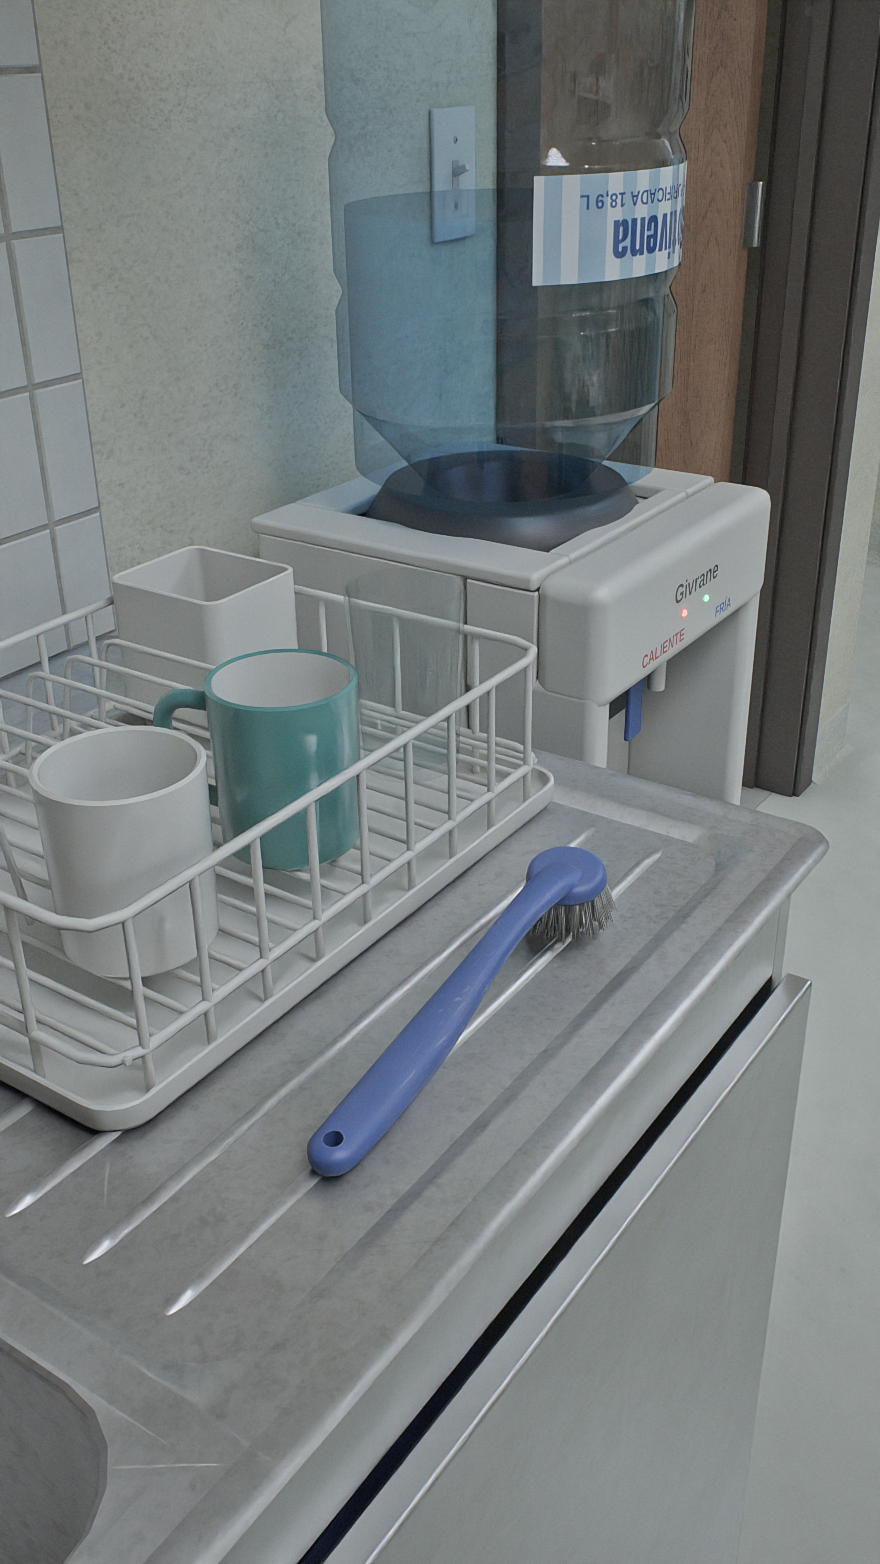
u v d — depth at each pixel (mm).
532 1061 652
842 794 2745
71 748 667
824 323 2341
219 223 1111
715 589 1151
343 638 1145
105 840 618
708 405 2447
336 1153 580
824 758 2839
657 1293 764
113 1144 608
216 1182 587
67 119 969
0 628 1025
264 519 1148
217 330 1139
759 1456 1469
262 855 735
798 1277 1680
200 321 1121
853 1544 1382
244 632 876
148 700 915
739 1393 991
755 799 2727
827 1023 2110
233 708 698
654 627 1070
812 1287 1666
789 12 2183
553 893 707
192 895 614
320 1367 496
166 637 880
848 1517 1407
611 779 884
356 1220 566
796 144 2254
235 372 1168
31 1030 622
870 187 2226
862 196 2236
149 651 846
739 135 2237
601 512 1118
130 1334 518
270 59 1111
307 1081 643
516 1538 674
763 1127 860
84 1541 440
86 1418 483
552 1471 693
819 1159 1856
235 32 1074
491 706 789
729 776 1319
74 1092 630
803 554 2524
